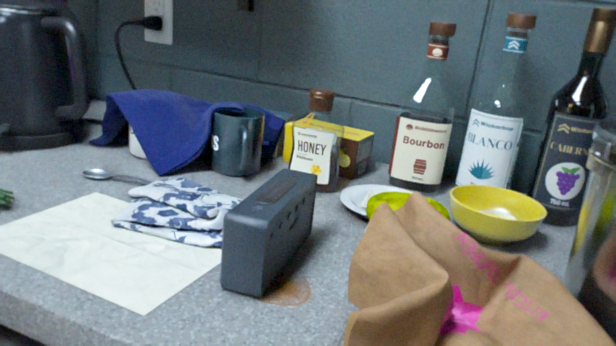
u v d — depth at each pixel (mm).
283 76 964
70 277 472
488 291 472
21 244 520
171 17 1025
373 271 451
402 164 780
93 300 444
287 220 506
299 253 565
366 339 380
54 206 614
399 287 435
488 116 721
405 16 844
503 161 733
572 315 429
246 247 454
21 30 756
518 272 480
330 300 482
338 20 892
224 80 1019
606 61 747
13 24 750
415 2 832
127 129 935
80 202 630
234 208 464
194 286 481
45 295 444
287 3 921
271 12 939
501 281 477
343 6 882
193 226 576
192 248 549
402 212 507
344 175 824
